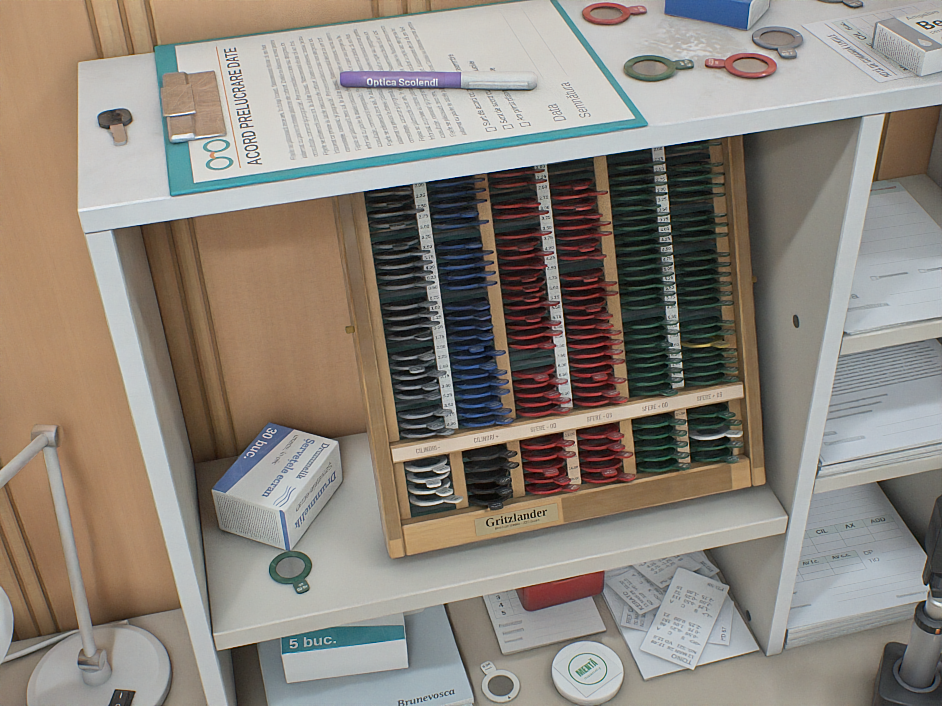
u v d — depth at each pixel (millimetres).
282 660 1219
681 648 1280
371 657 1233
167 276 1112
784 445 1138
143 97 916
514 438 1105
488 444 1101
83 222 804
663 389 1121
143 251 1054
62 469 1214
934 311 1052
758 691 1246
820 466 1130
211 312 1147
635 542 1135
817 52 941
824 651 1281
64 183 1036
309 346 1195
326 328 1187
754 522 1150
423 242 1060
